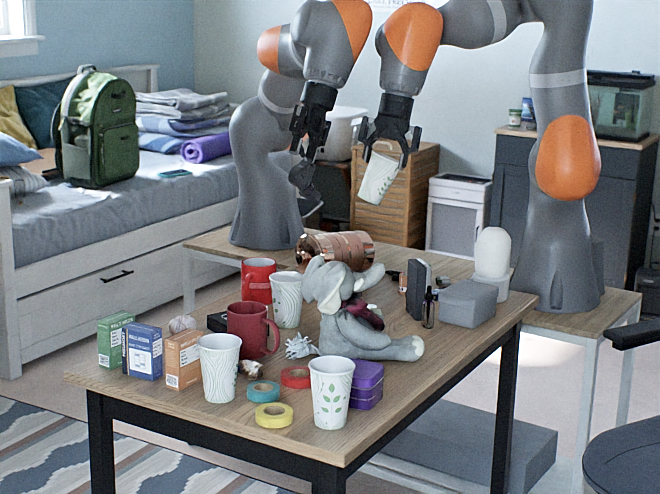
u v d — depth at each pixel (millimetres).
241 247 2970
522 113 4896
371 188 2267
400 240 5057
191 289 3042
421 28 2173
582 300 2489
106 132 4064
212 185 4573
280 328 2148
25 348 3677
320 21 2127
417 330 2155
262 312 1964
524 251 2534
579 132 2369
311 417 1739
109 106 4109
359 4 2150
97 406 1924
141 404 1818
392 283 2461
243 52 5738
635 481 2144
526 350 4030
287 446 1666
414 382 1892
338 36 2129
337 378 1658
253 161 2908
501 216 4771
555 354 3997
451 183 4940
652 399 3607
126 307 4135
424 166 5104
